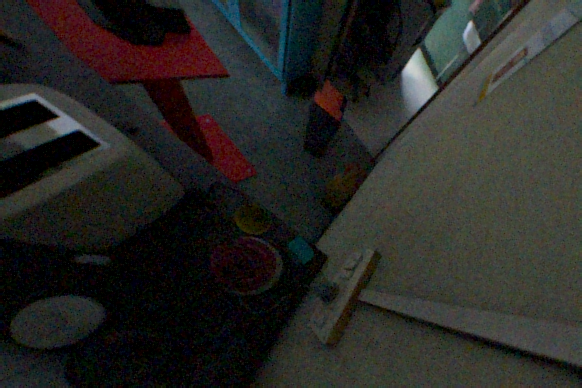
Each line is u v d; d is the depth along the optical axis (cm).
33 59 30.6
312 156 154.4
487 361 11.3
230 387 36.1
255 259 36.2
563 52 30.8
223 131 113.7
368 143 201.5
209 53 58.2
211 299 43.4
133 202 30.7
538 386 9.0
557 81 26.2
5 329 26.6
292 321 50.7
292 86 149.4
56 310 25.5
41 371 25.8
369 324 22.9
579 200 13.3
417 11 167.7
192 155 44.1
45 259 29.7
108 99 36.1
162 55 50.7
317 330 28.0
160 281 38.3
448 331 14.5
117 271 34.7
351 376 19.4
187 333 40.0
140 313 36.0
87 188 23.6
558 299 10.6
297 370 29.6
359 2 126.7
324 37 125.0
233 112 119.5
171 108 69.1
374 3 146.6
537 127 22.8
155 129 40.3
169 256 39.6
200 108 108.2
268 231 53.4
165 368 37.3
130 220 32.6
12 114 20.2
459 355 12.7
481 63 95.5
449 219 24.5
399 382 14.8
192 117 77.9
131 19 45.0
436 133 66.4
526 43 51.4
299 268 58.1
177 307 39.5
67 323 25.9
